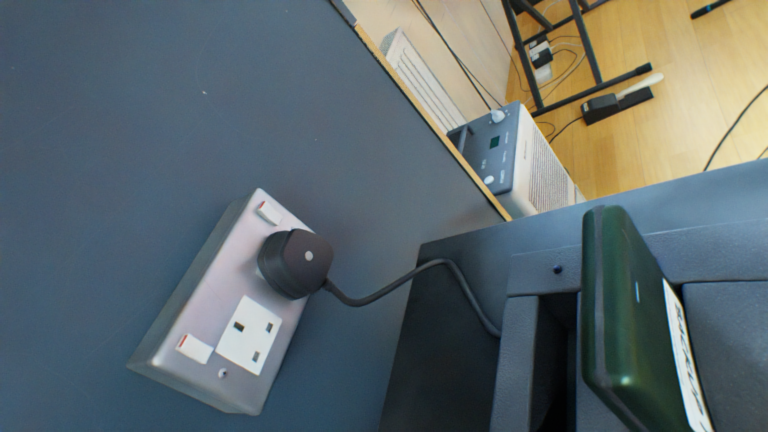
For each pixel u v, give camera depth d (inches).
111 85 12.96
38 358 10.33
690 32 60.61
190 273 12.64
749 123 46.91
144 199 12.75
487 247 16.40
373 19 52.26
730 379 7.50
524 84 78.83
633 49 65.66
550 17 88.51
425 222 23.59
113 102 12.86
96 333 11.09
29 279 10.52
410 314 16.79
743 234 8.70
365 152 21.20
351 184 19.77
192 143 14.36
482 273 15.74
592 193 53.26
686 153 48.74
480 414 12.47
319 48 20.65
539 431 9.10
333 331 16.71
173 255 12.94
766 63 50.71
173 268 12.84
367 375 17.45
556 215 15.26
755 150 44.68
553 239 14.69
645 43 64.83
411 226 22.49
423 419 13.55
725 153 46.12
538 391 9.47
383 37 50.32
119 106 12.95
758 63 51.25
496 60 81.71
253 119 16.52
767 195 11.57
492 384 12.80
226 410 12.52
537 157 38.85
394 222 21.47
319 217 17.72
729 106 49.52
